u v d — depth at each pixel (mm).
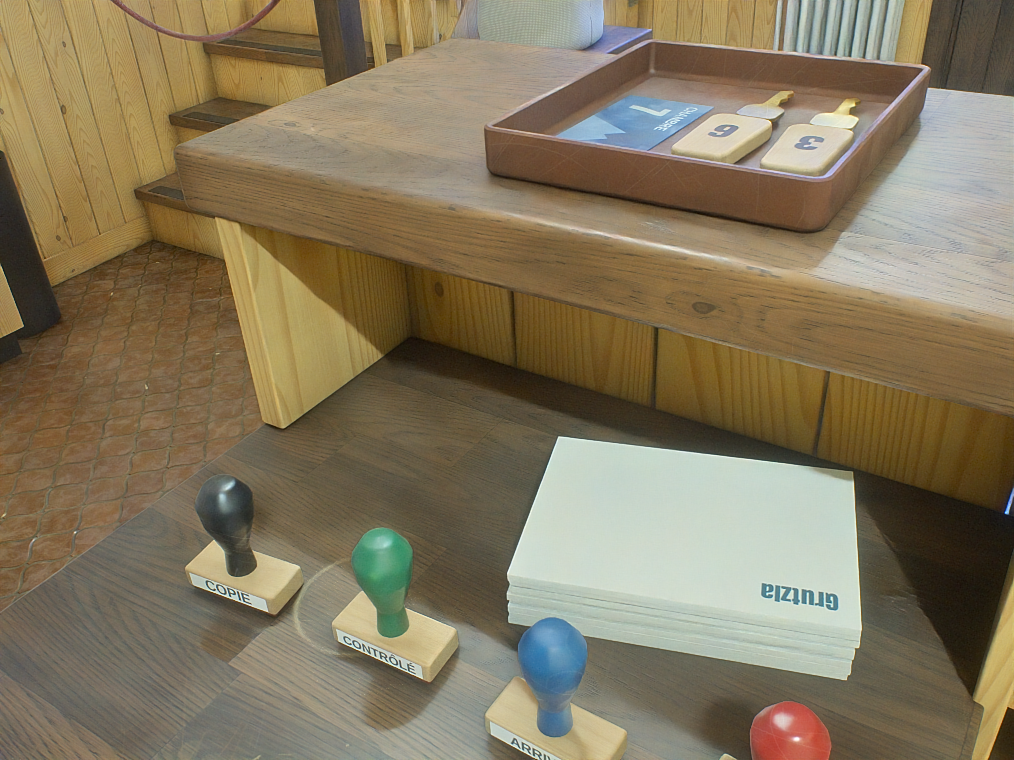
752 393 581
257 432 623
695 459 520
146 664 462
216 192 530
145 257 3041
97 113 2865
